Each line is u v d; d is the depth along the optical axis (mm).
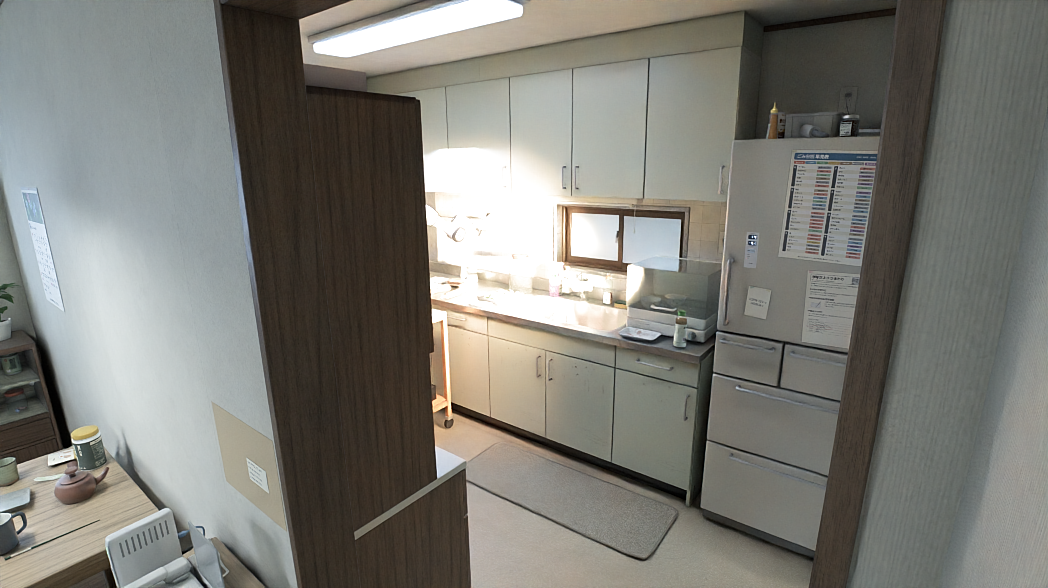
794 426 2159
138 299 1424
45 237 2100
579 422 2944
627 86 2635
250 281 927
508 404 3270
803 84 2466
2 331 2628
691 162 2513
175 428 1453
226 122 883
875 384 353
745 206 2106
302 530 1060
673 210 2986
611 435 2824
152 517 1198
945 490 346
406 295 1287
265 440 1055
